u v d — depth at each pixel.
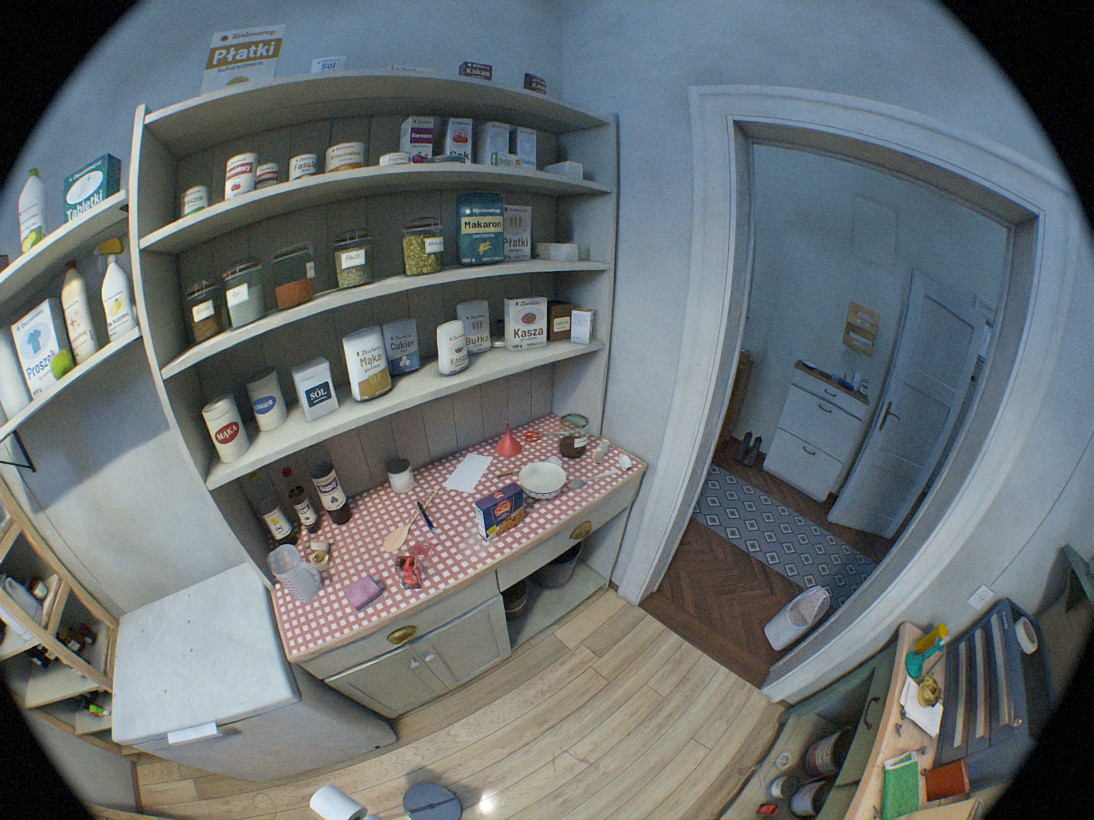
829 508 2.022
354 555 0.825
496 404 1.304
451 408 1.177
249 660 0.448
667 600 1.583
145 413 0.417
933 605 0.326
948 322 0.745
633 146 0.766
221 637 0.462
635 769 0.788
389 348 0.850
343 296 0.566
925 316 0.880
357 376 0.722
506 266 0.791
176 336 0.390
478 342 1.014
